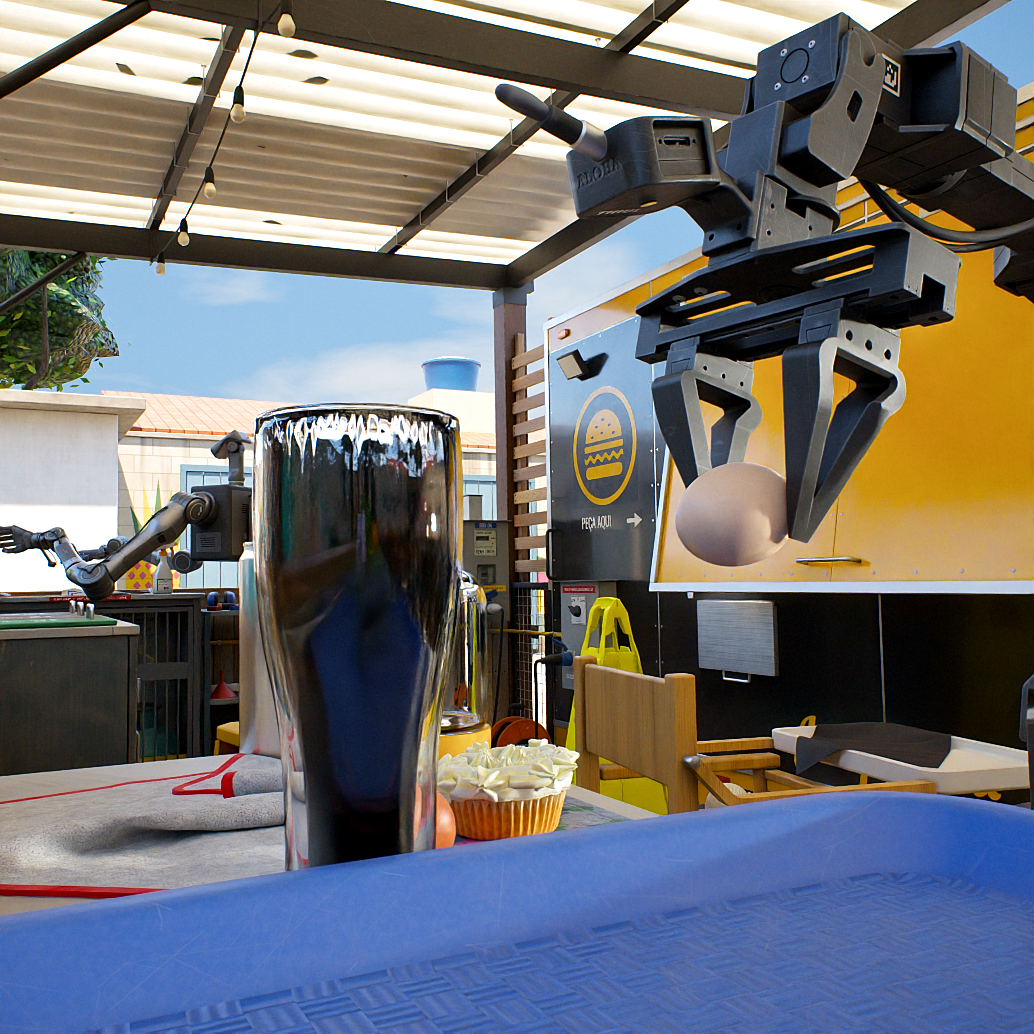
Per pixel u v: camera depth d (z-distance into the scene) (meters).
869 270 0.416
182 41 3.352
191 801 0.530
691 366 0.458
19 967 0.228
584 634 4.630
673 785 1.207
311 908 0.259
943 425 2.851
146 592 4.447
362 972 0.252
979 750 1.491
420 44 3.039
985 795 2.865
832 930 0.282
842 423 0.415
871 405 0.409
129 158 4.222
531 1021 0.226
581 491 4.867
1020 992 0.240
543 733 4.929
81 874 0.410
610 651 3.113
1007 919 0.290
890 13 3.418
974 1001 0.235
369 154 4.324
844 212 3.370
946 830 0.336
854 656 3.302
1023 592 2.518
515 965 0.259
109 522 8.988
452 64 3.113
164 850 0.442
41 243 4.618
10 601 3.954
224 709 4.826
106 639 2.459
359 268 5.298
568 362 4.825
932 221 3.030
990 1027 0.222
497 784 0.436
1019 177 0.543
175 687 4.676
